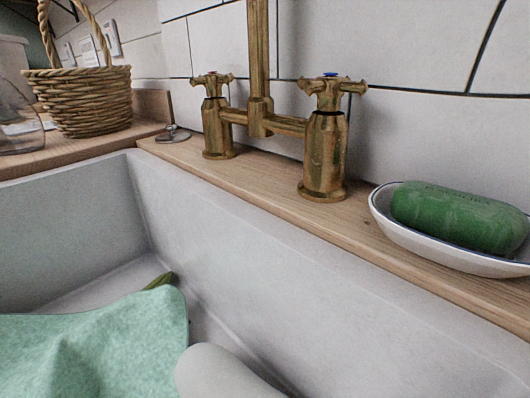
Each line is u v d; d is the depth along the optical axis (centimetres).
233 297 33.6
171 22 42.9
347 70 24.9
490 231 15.3
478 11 16.9
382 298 16.5
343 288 18.7
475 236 15.8
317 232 22.7
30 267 40.1
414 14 19.3
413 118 22.2
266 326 29.9
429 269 17.1
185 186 32.3
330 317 20.9
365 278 18.1
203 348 29.4
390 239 19.8
